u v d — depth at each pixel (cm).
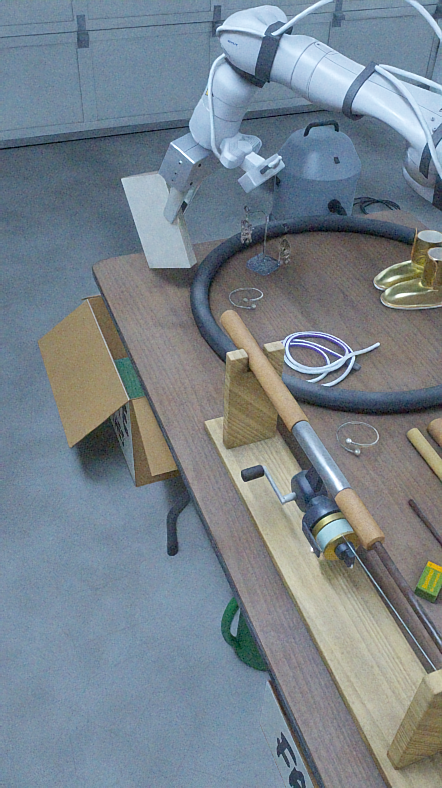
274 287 138.3
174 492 193.6
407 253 149.3
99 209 314.0
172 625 163.8
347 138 271.2
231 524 95.0
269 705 136.3
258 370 91.0
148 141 371.4
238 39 94.1
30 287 266.5
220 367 119.6
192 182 112.9
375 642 81.0
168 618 165.1
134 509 188.9
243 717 148.5
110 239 294.7
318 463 79.4
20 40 328.3
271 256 147.0
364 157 363.4
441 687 59.6
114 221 306.2
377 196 330.7
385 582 88.8
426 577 87.4
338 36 383.3
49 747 142.9
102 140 370.8
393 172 350.8
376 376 118.9
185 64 363.8
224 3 351.3
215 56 366.0
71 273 274.5
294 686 78.5
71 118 360.5
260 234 149.0
